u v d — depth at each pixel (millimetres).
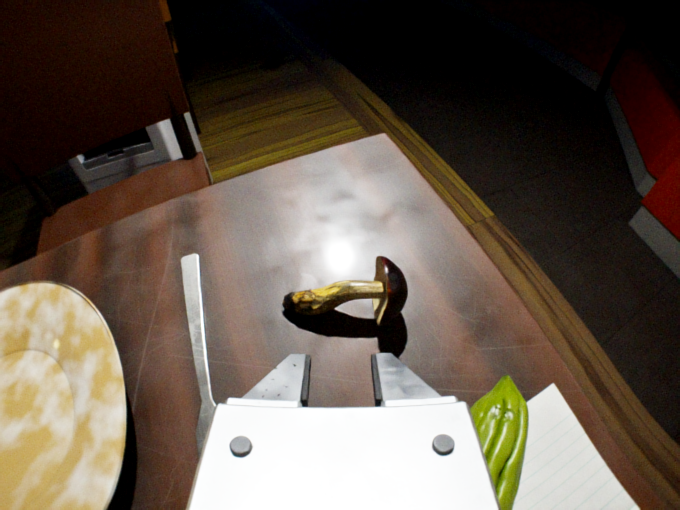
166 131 799
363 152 280
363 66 1884
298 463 80
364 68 1869
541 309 1003
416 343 188
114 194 669
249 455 81
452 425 89
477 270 214
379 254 222
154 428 159
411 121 1554
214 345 188
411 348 187
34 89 477
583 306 1001
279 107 1639
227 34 2305
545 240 1156
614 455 143
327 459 81
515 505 135
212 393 172
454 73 1852
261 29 2317
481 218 1215
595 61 1735
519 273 1080
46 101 498
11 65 444
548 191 1298
